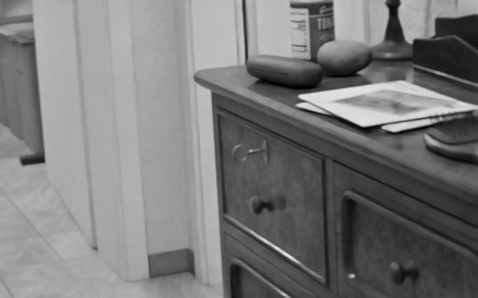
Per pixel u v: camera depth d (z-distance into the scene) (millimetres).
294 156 1861
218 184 2189
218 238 3693
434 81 1947
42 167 5246
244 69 2144
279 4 3626
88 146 4036
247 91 1960
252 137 2009
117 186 3721
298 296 1917
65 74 4242
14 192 4872
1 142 5761
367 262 1686
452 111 1661
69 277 3845
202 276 3711
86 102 3920
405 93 1779
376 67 2094
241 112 2040
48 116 4802
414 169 1476
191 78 3585
